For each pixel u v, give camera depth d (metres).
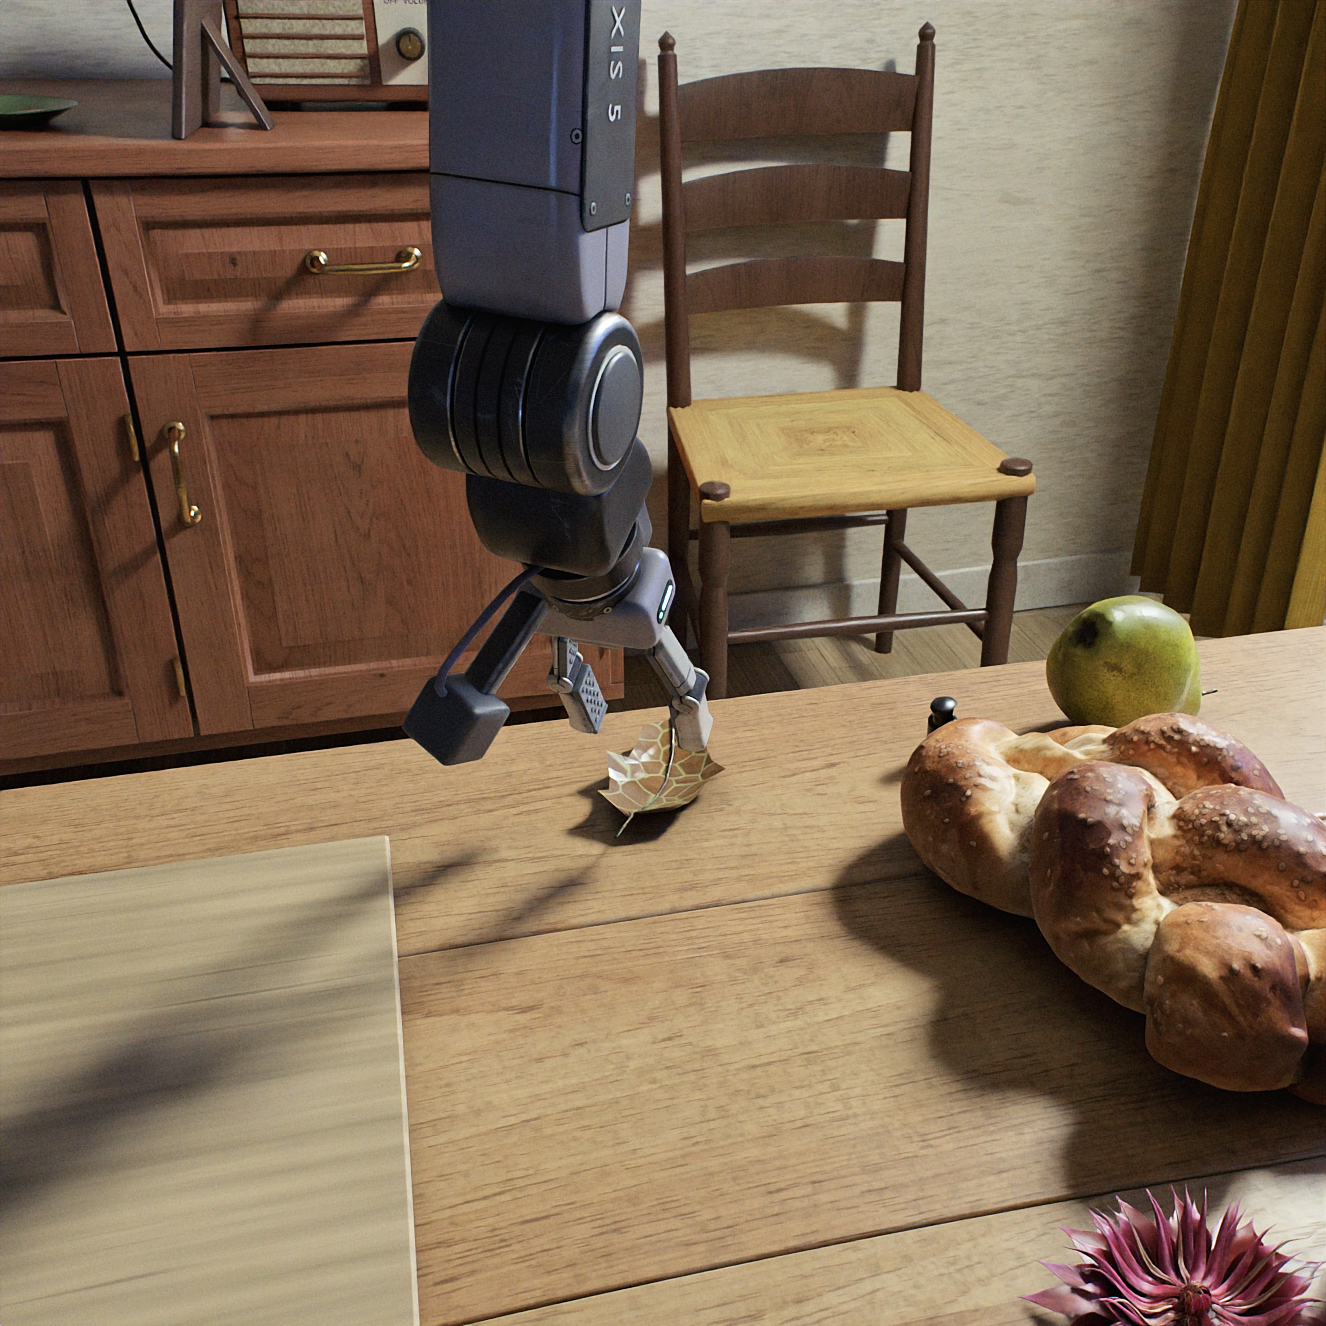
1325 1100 0.510
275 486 1.665
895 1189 0.486
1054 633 2.473
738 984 0.573
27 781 2.095
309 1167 0.484
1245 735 0.735
